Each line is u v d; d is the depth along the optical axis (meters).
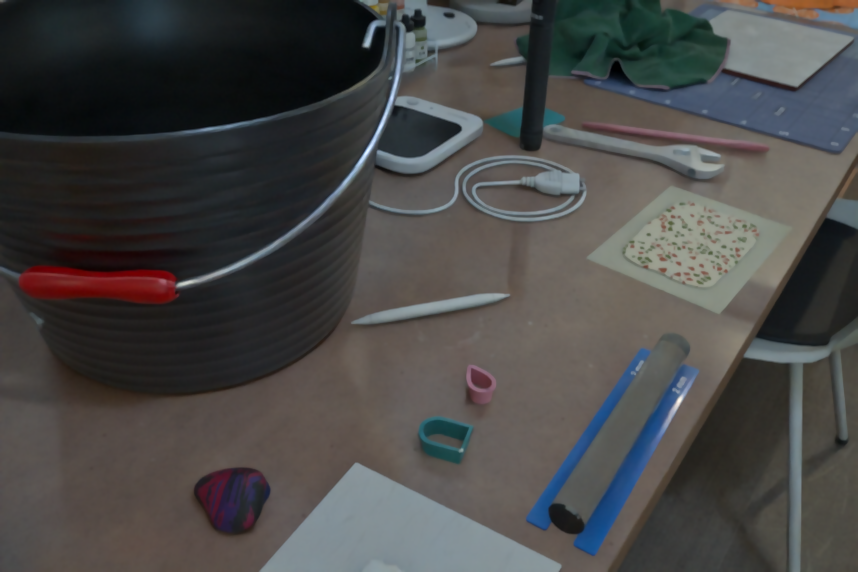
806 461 1.517
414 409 0.586
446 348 0.641
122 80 0.706
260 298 0.546
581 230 0.785
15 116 0.644
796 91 1.061
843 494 1.455
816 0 1.352
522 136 0.913
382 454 0.551
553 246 0.761
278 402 0.590
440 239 0.769
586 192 0.845
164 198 0.459
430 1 1.361
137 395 0.594
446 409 0.586
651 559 1.340
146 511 0.510
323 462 0.545
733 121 0.983
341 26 0.658
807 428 1.585
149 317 0.526
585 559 0.486
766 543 1.369
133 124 0.725
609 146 0.914
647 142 0.941
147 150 0.433
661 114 1.005
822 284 1.182
